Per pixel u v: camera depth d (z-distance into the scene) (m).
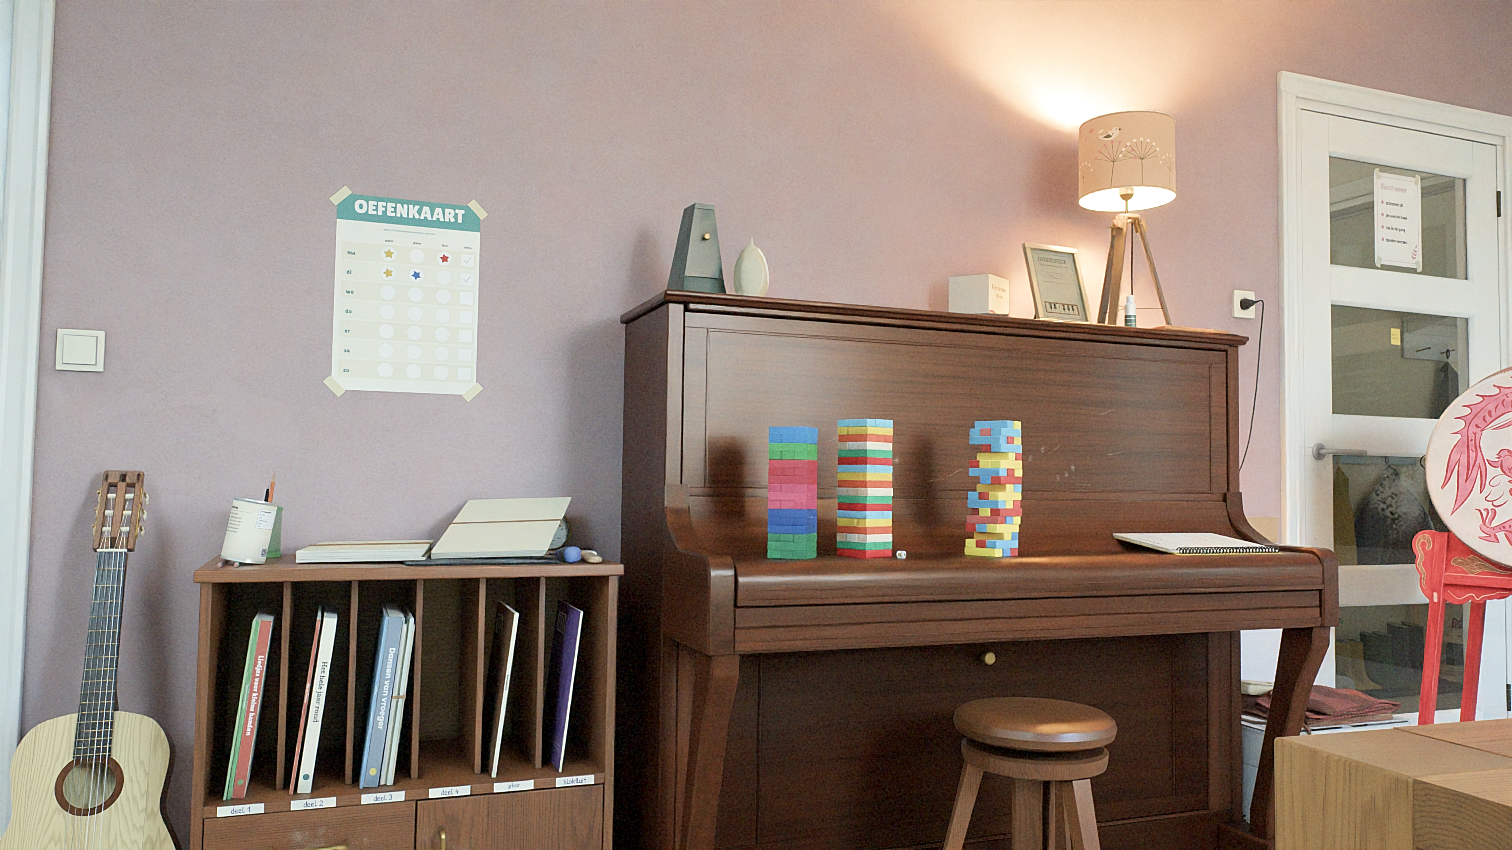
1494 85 3.651
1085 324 2.487
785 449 2.004
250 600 2.179
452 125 2.389
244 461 2.210
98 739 1.912
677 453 2.140
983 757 2.008
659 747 2.105
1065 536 2.419
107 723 1.923
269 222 2.245
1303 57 3.335
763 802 2.181
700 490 2.160
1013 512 2.159
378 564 1.979
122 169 2.151
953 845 2.069
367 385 2.301
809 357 2.261
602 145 2.512
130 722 1.941
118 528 2.035
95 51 2.142
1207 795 2.596
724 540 2.118
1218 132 3.197
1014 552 2.173
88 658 1.943
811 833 2.216
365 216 2.313
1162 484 2.585
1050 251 2.659
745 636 1.887
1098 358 2.532
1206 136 3.179
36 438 2.079
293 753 2.166
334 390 2.276
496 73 2.429
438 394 2.354
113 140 2.147
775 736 2.196
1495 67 3.656
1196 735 2.587
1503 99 3.664
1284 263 3.244
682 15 2.597
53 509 2.084
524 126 2.447
